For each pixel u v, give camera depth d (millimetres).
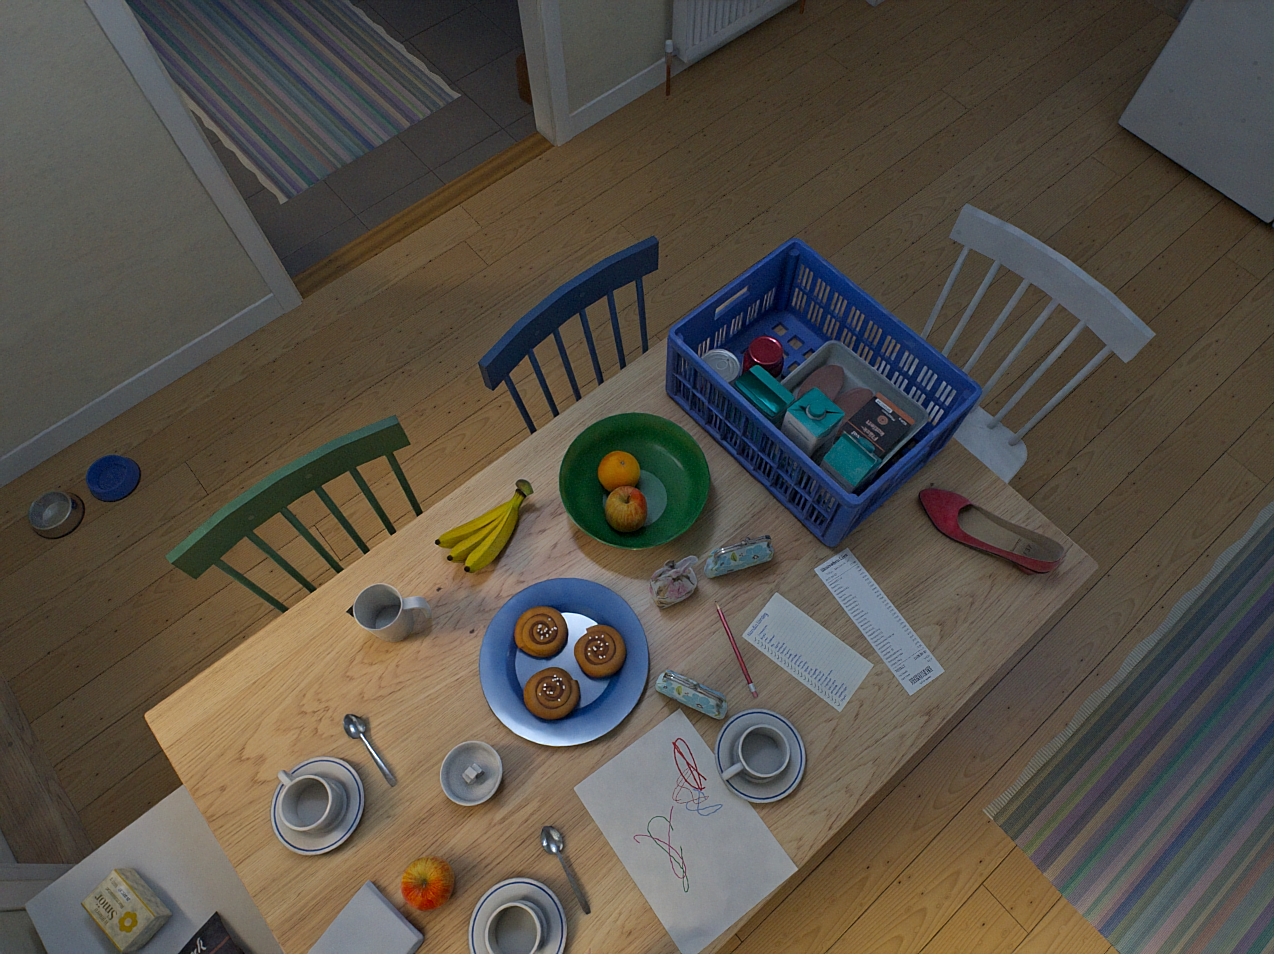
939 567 1459
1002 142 2885
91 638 2162
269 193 2793
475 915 1219
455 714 1355
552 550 1473
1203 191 2792
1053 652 2144
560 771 1318
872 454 1316
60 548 2266
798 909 1899
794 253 1517
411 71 3027
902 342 1452
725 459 1547
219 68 3035
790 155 2860
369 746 1326
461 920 1231
